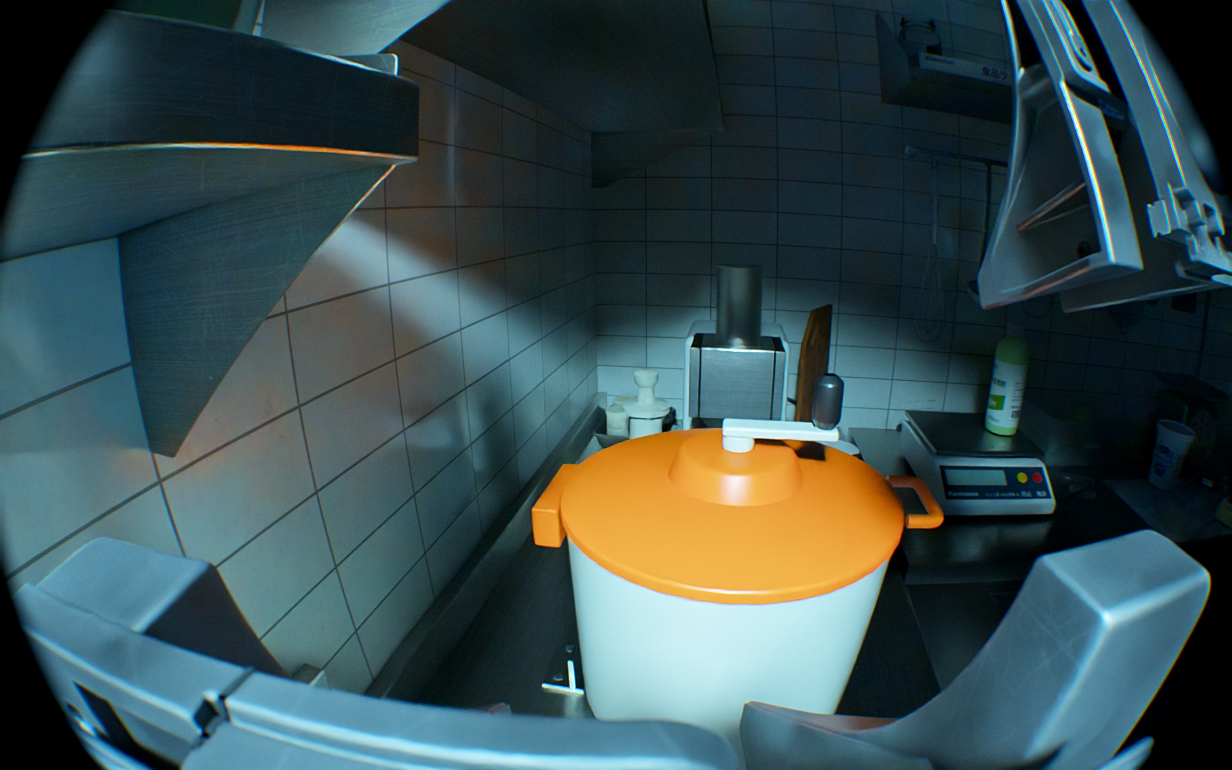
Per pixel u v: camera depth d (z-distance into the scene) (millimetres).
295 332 392
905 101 1028
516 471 894
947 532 831
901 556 804
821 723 81
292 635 378
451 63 576
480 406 752
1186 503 757
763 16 1077
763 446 488
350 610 462
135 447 242
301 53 108
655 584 373
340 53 284
